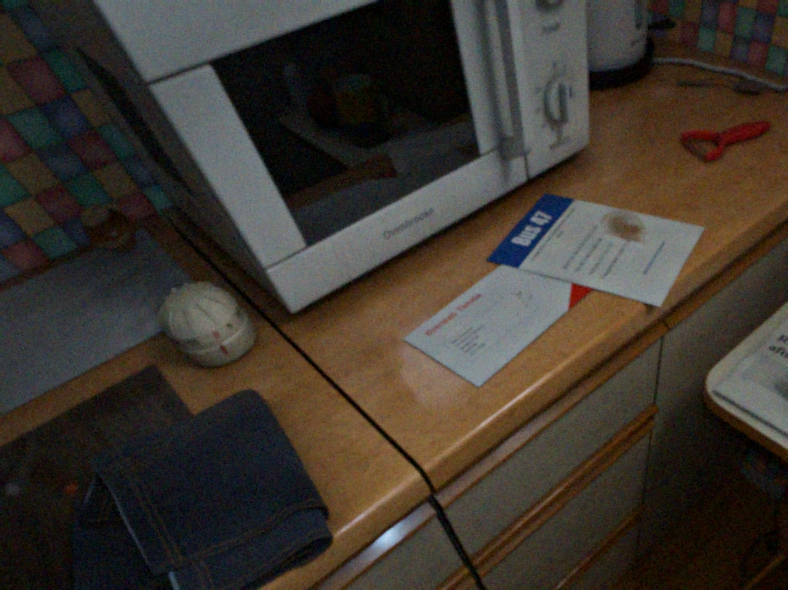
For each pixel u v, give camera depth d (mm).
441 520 570
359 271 543
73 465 454
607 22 725
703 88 766
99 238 589
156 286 583
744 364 675
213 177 410
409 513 472
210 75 375
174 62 358
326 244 503
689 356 732
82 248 632
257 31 378
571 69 579
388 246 549
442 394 477
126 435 469
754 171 644
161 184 612
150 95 365
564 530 786
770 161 654
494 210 629
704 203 614
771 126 699
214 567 383
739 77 779
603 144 697
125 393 497
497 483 567
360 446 451
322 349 517
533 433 548
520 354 499
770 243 692
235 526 394
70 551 409
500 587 742
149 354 526
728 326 768
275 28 384
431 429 456
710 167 654
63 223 613
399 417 465
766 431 626
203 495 409
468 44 486
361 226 516
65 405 495
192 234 635
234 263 600
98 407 489
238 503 402
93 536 402
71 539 415
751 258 678
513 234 597
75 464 455
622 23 731
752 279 728
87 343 538
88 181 607
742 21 775
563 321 520
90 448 463
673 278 544
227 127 398
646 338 609
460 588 650
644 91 771
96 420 481
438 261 582
